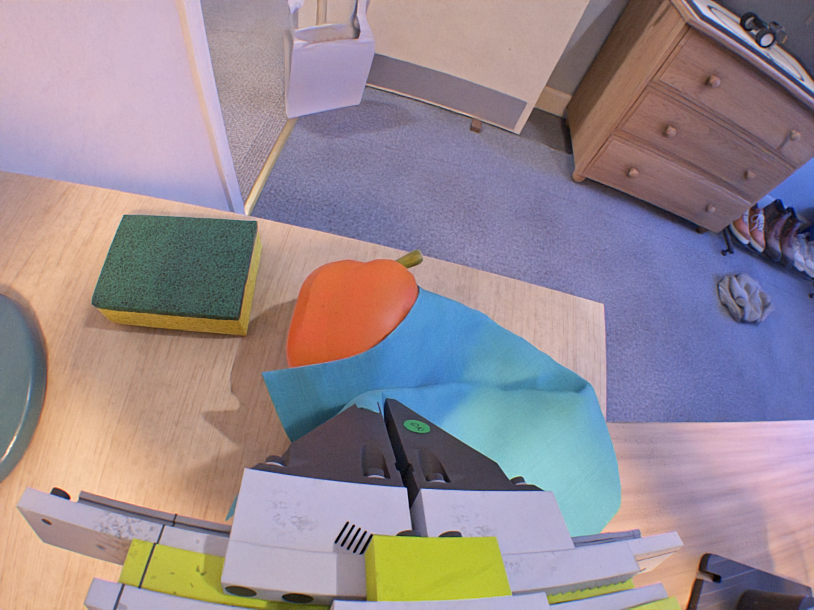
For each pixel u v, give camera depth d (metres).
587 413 0.242
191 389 0.226
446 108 1.489
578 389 0.255
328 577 0.072
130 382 0.218
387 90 1.474
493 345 0.263
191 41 0.525
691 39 0.805
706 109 0.981
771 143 0.987
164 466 0.204
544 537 0.094
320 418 0.185
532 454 0.236
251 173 1.212
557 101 1.574
